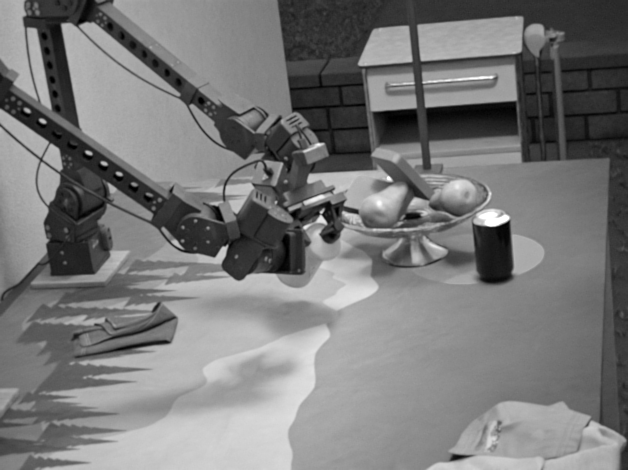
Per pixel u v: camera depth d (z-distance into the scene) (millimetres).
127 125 3619
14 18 2999
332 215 2487
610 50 5998
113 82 3537
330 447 2123
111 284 2811
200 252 2229
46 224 2834
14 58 2991
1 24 2937
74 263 2835
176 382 2382
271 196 2280
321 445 2131
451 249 2769
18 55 3010
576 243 2723
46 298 2785
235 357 2443
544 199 2957
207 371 2406
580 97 6040
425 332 2444
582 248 2698
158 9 3888
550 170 3114
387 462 2064
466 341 2394
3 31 2945
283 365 2393
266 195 2253
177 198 2214
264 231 2222
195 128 4158
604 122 6059
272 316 2580
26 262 3004
